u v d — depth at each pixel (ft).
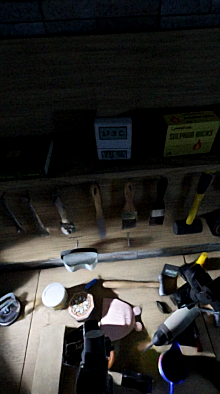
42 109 1.401
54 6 1.107
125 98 1.398
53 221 2.403
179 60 1.254
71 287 3.315
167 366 2.617
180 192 2.218
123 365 2.643
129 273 3.442
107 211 2.354
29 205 1.959
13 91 1.298
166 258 3.601
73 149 1.531
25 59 1.176
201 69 1.304
